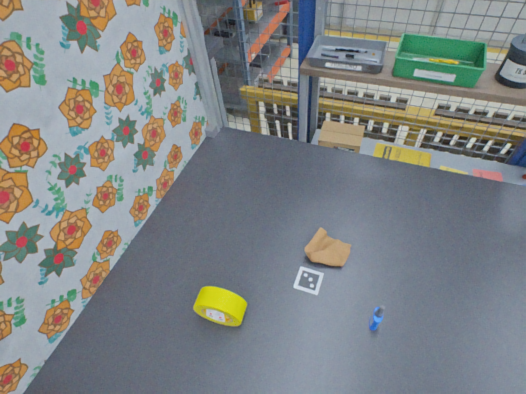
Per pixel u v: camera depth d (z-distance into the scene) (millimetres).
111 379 795
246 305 830
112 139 857
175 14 969
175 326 863
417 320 837
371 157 1196
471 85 1111
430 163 1569
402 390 745
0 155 609
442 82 1140
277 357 803
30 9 596
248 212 1076
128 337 853
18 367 759
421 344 802
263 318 863
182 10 975
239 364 798
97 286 941
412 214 1034
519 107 2454
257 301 892
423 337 811
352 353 798
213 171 1199
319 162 1195
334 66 1232
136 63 871
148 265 978
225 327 854
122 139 891
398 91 2660
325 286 906
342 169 1168
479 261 925
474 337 804
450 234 983
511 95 1085
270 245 996
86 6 697
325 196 1098
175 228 1054
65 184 757
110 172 879
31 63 621
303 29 1401
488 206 1036
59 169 732
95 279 926
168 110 1050
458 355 782
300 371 781
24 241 696
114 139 864
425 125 1561
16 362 751
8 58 582
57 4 639
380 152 1630
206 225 1054
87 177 811
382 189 1102
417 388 746
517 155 1508
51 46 648
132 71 865
